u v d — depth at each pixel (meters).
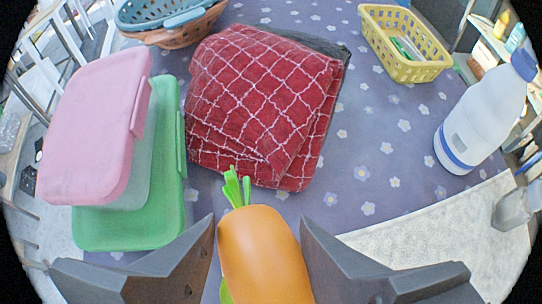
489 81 0.175
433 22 1.692
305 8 0.458
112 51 1.672
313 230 0.102
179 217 0.191
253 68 0.252
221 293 0.183
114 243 0.177
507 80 0.152
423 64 0.298
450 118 0.252
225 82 0.258
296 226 0.258
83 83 0.193
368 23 0.355
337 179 0.281
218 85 0.259
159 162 0.218
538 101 0.654
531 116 0.870
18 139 0.927
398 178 0.277
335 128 0.314
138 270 0.063
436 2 1.539
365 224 0.254
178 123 0.236
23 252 0.727
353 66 0.369
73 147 0.156
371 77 0.357
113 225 0.188
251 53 0.258
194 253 0.086
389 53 0.334
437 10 1.572
